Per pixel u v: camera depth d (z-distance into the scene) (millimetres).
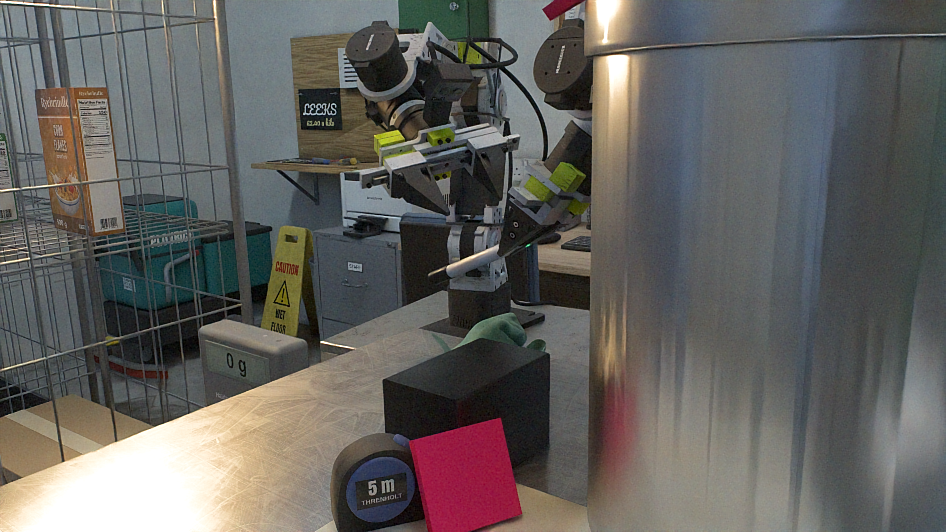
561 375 885
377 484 564
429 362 674
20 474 1596
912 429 431
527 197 668
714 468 449
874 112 384
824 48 380
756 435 434
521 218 720
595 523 553
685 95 418
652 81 433
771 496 438
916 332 416
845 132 387
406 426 630
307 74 3727
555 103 650
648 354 467
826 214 398
